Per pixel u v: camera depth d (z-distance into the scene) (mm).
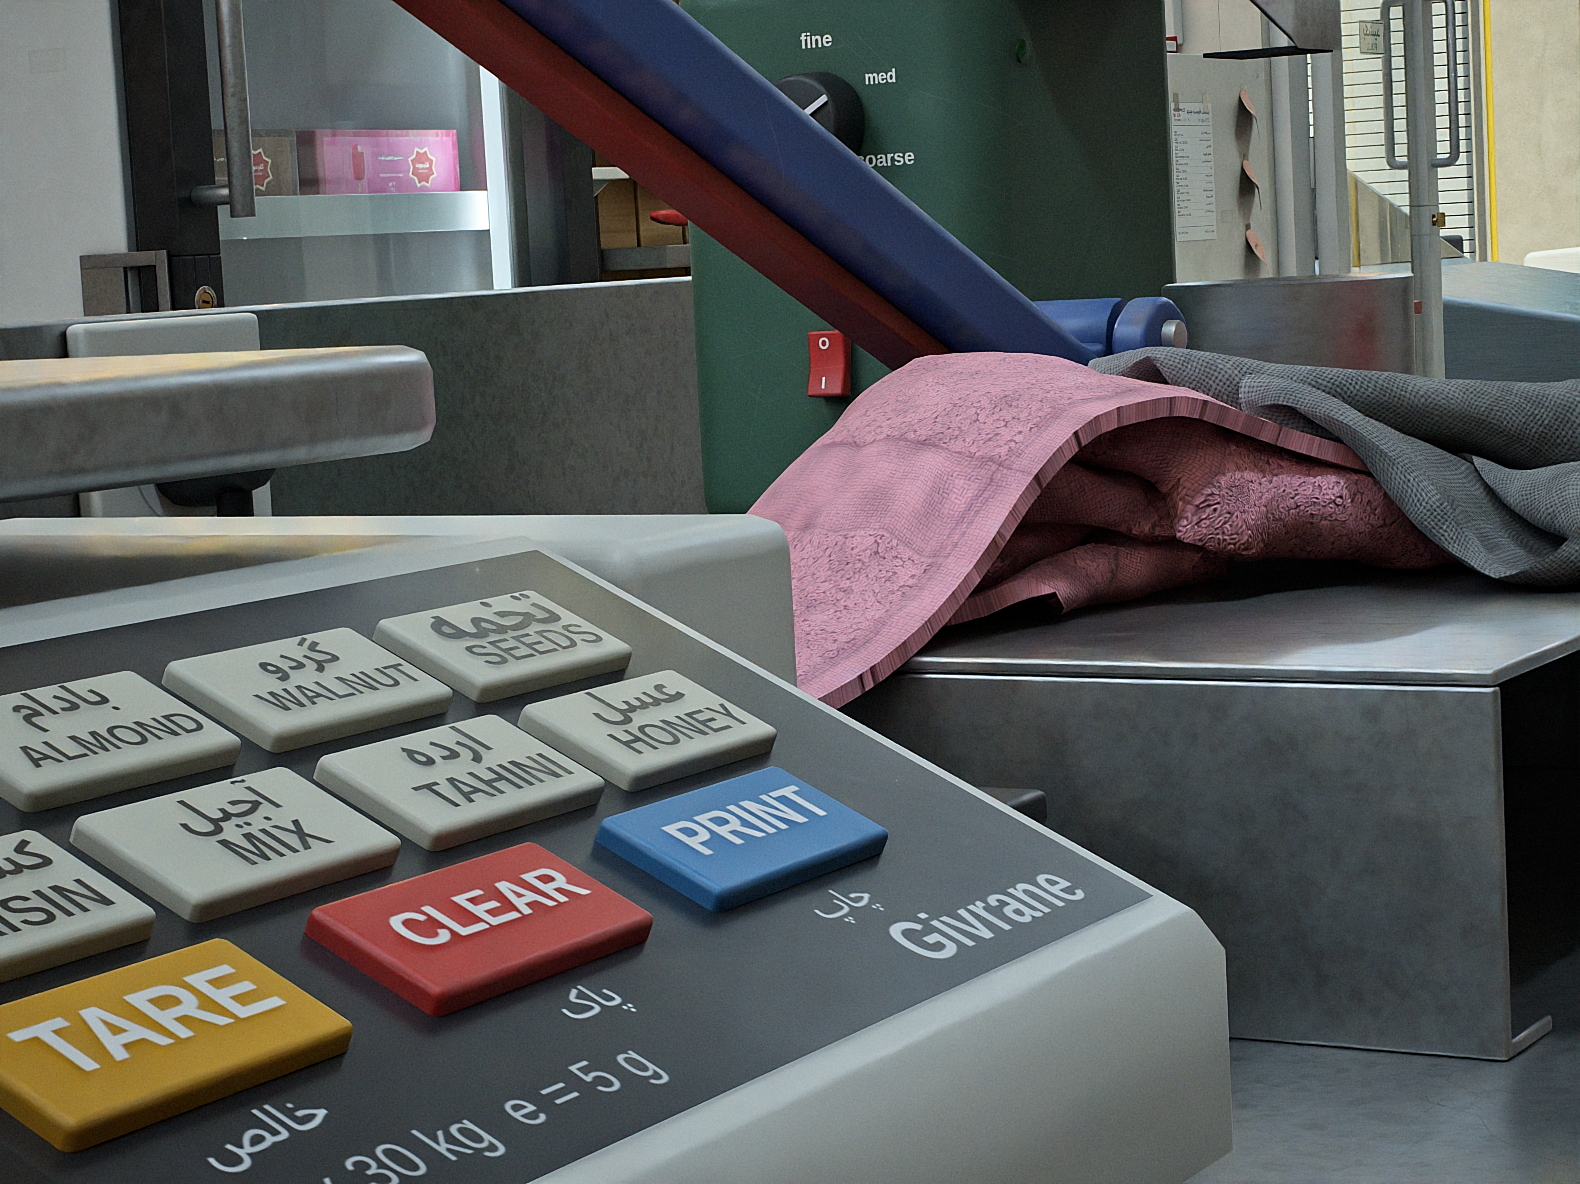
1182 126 5020
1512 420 675
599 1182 334
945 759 589
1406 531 663
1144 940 440
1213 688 559
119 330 1027
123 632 421
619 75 735
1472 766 537
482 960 362
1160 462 643
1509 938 631
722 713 452
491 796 402
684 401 1316
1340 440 667
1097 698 571
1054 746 577
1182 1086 441
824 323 1103
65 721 384
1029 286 1092
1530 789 791
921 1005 397
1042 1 1099
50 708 385
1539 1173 477
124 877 360
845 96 1078
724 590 528
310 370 480
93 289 2842
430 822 391
